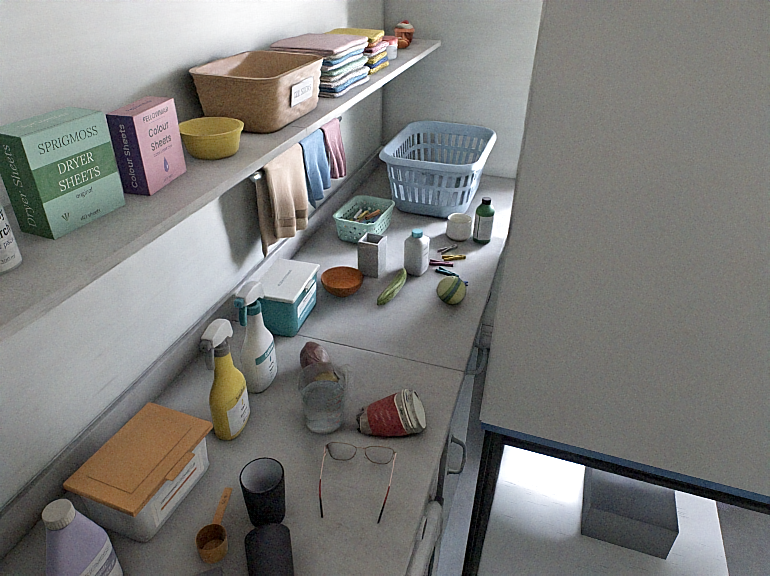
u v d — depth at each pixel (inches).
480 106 89.27
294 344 54.59
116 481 35.44
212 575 34.62
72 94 34.94
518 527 67.94
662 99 32.00
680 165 33.43
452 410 47.52
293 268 57.33
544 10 31.92
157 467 36.50
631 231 36.37
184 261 49.18
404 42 77.32
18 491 36.43
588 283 39.19
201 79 42.51
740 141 31.77
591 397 43.95
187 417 40.29
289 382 49.98
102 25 36.17
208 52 47.11
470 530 58.07
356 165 87.35
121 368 43.85
